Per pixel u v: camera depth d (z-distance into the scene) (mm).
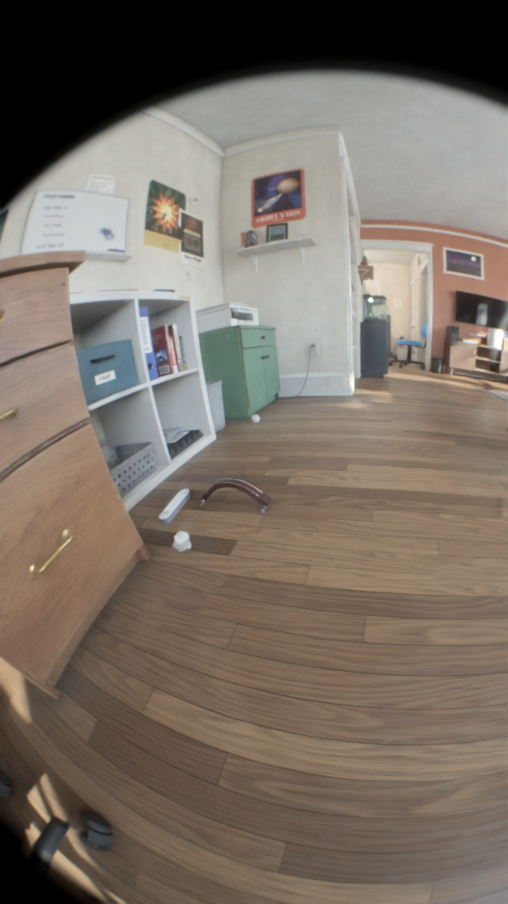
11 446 210
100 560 428
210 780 230
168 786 207
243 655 408
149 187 455
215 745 277
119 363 661
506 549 583
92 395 586
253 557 605
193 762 249
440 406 1781
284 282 1569
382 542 632
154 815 158
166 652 399
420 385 2594
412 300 5146
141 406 851
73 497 357
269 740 293
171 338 907
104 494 435
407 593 506
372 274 2584
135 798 171
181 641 422
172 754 252
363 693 353
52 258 125
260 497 749
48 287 162
